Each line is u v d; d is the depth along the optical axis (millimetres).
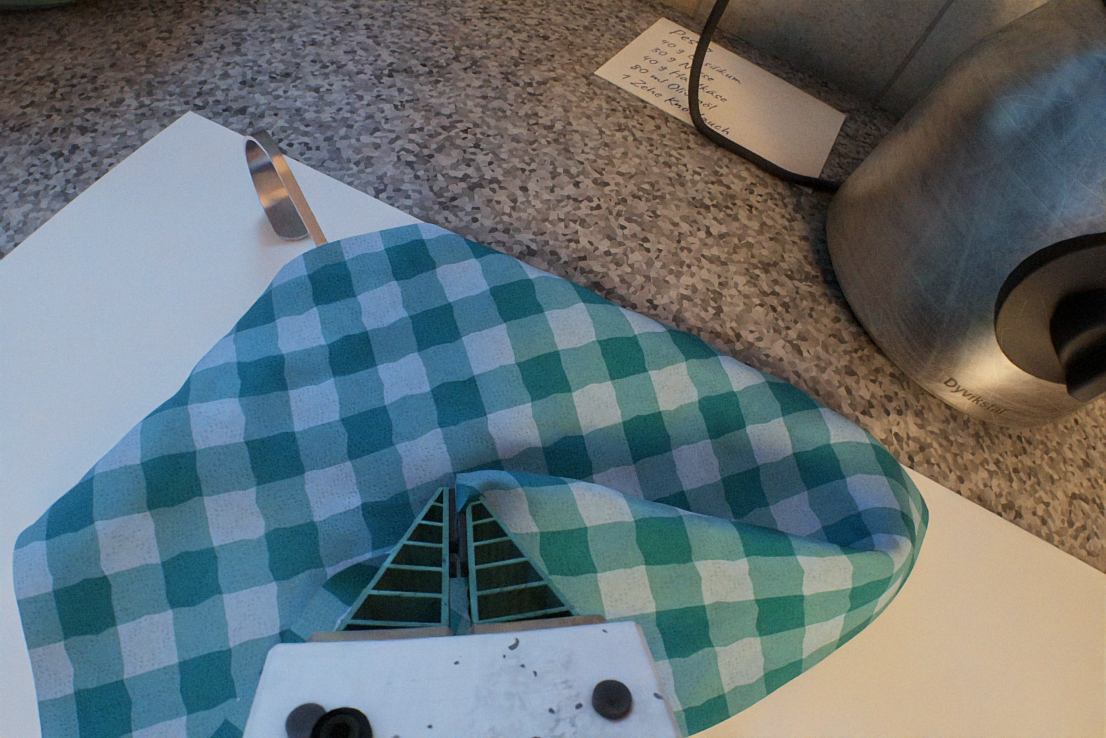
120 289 197
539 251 245
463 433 178
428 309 199
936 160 200
